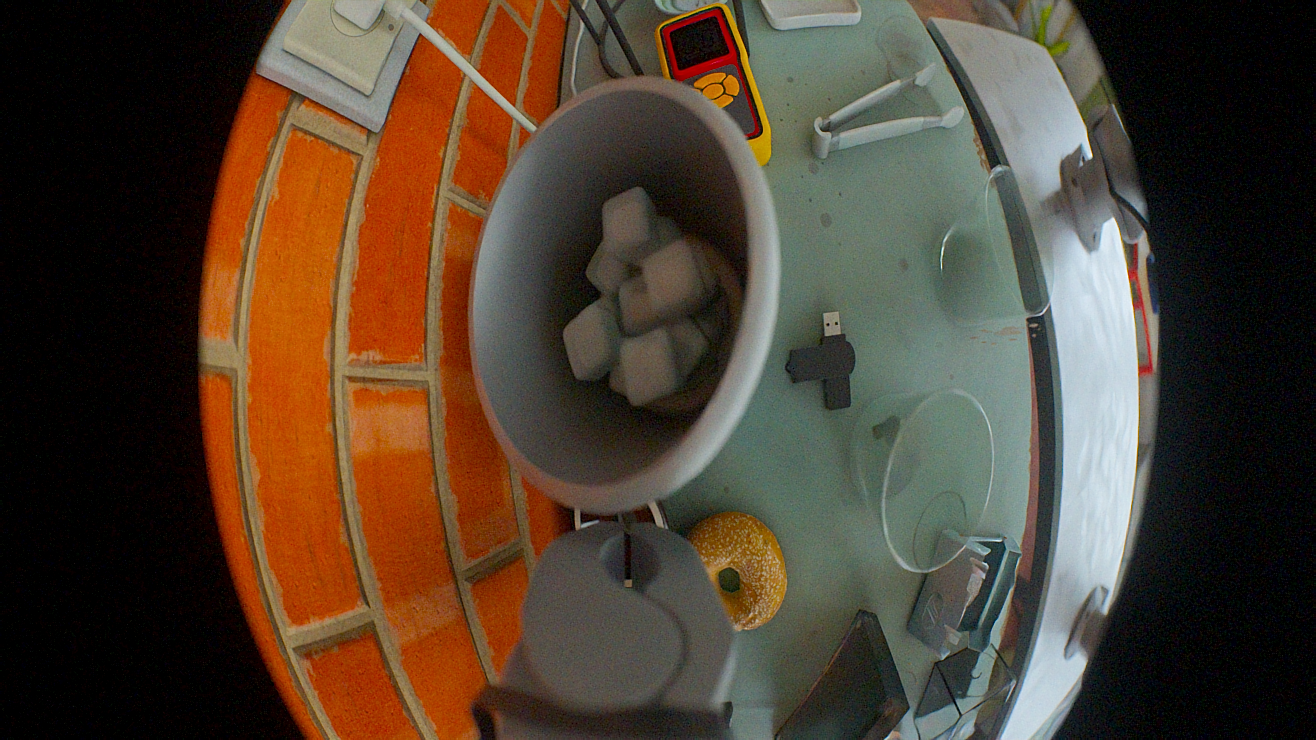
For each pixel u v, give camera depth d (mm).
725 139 100
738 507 227
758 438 226
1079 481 97
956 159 180
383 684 59
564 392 180
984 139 181
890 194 203
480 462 182
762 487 223
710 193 161
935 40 187
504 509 195
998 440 160
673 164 159
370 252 108
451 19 139
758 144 206
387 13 68
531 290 173
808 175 224
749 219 97
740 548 199
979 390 171
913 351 194
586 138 142
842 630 193
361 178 97
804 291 222
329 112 60
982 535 157
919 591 174
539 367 171
